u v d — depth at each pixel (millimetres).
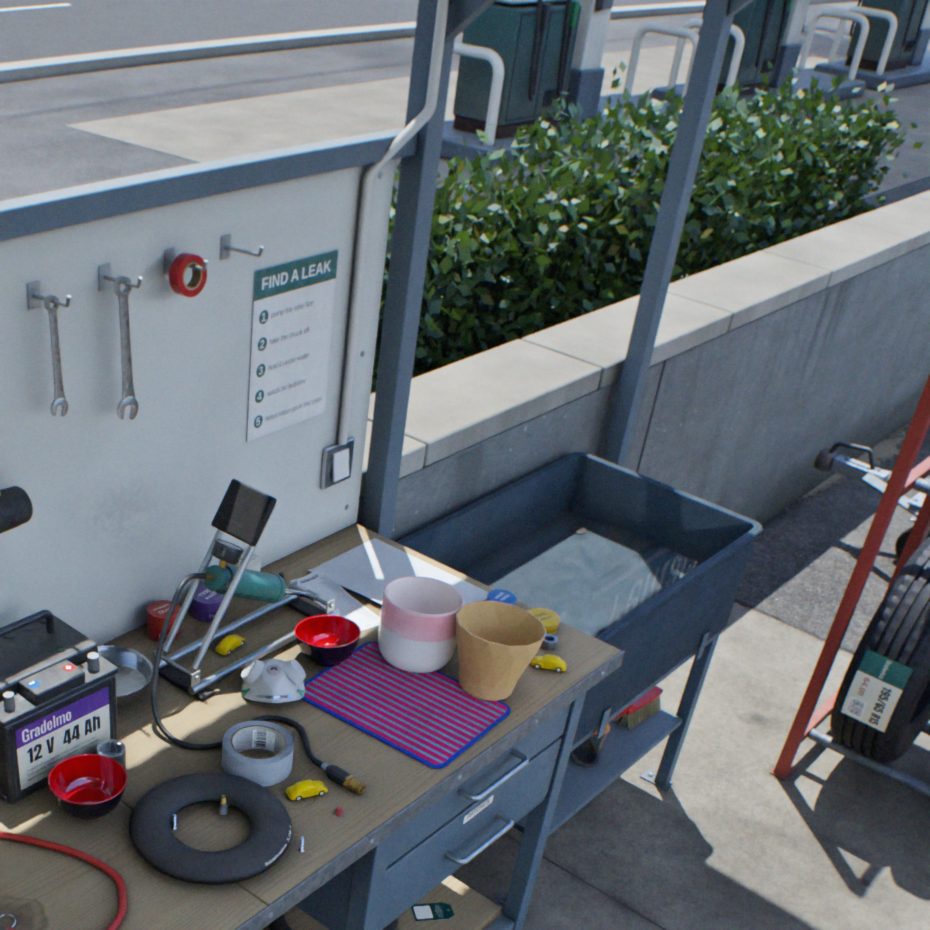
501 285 3732
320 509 2425
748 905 3035
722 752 3517
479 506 2863
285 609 2268
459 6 1898
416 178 2090
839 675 3870
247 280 1963
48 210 1590
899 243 4279
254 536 1955
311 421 2267
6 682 1748
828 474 4999
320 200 1993
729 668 3860
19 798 1816
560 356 3104
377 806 1854
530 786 2340
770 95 5112
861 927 2995
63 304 1634
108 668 1822
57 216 1605
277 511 2326
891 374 4998
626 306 3461
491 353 3088
